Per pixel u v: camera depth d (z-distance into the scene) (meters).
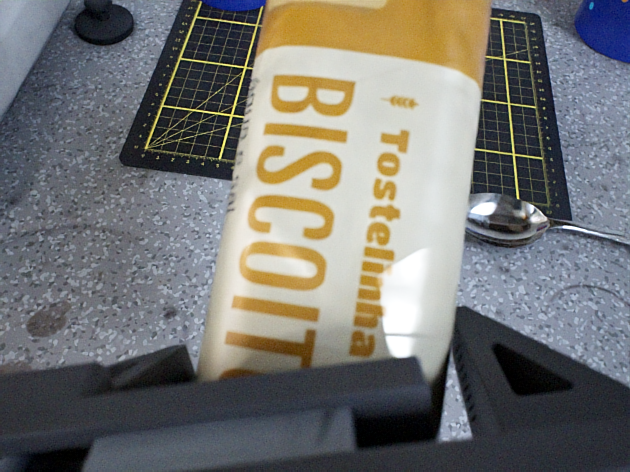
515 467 0.063
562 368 0.108
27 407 0.087
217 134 0.360
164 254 0.313
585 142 0.381
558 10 0.459
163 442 0.079
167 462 0.075
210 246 0.318
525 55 0.422
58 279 0.301
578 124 0.390
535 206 0.345
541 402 0.101
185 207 0.331
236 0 0.418
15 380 0.094
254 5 0.426
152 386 0.115
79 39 0.404
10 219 0.319
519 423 0.098
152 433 0.081
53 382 0.092
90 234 0.317
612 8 0.406
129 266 0.308
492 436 0.067
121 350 0.282
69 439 0.082
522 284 0.318
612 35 0.416
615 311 0.312
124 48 0.402
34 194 0.329
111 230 0.320
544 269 0.324
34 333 0.284
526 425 0.097
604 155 0.376
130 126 0.363
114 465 0.076
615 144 0.382
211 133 0.360
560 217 0.342
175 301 0.298
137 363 0.122
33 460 0.086
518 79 0.407
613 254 0.333
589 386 0.103
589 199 0.354
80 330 0.286
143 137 0.355
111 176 0.340
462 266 0.322
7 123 0.357
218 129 0.362
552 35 0.441
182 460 0.075
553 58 0.426
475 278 0.318
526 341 0.118
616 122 0.393
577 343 0.300
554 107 0.393
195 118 0.366
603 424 0.066
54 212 0.324
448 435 0.270
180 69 0.390
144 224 0.323
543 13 0.456
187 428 0.080
